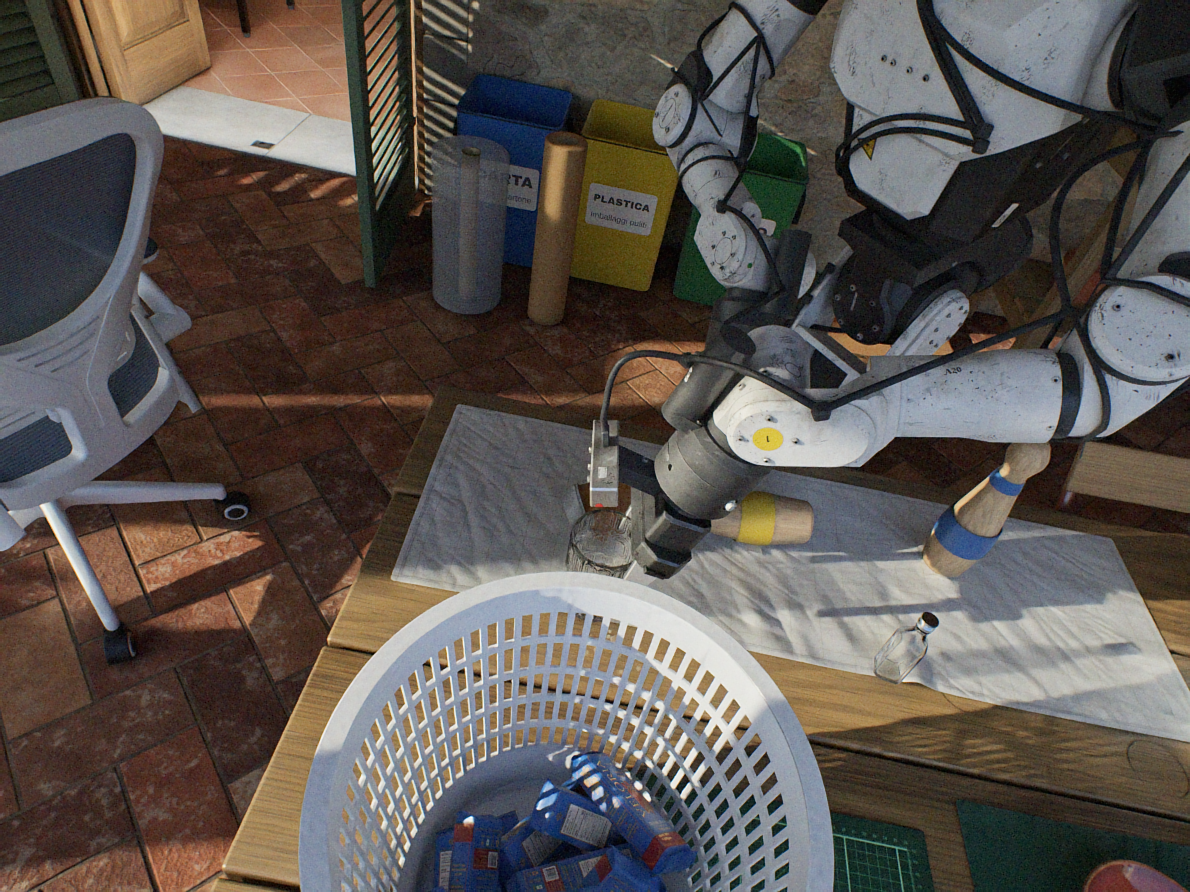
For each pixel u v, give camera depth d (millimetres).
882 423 559
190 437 1910
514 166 2453
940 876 689
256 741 1411
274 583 1652
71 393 1164
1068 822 745
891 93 759
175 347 2135
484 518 899
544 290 2389
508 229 2621
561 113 2642
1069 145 759
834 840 693
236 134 3090
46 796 1298
